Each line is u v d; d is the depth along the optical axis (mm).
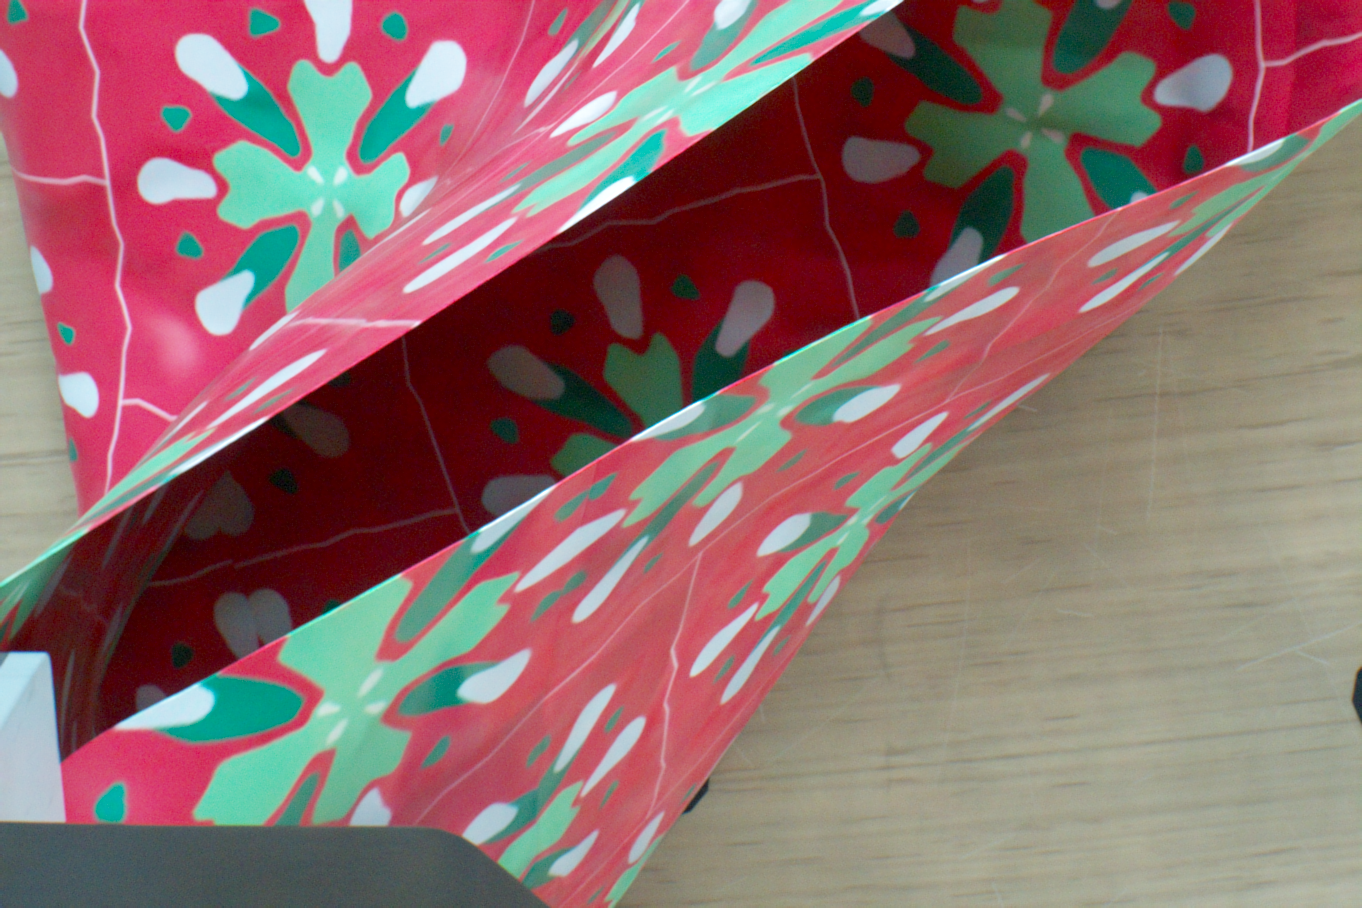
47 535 445
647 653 318
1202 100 368
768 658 368
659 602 308
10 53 404
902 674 422
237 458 434
